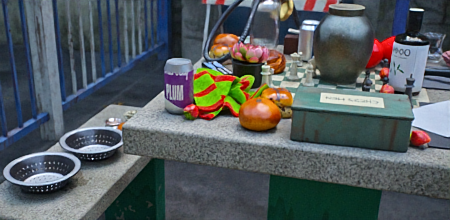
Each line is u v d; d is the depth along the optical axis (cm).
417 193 96.7
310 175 101.6
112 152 160.1
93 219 137.1
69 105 292.2
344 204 132.5
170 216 210.3
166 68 112.7
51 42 263.0
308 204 135.5
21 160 148.0
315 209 135.4
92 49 313.2
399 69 126.7
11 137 244.9
